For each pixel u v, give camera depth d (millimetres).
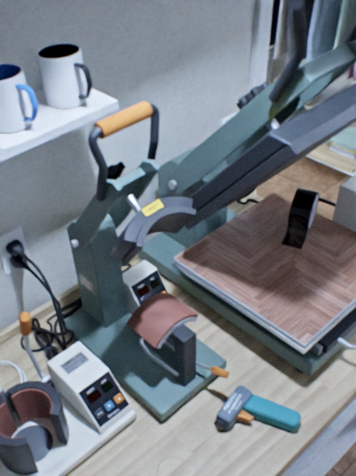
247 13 1408
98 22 1119
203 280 1249
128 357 1233
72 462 1061
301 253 1290
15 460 1010
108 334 1287
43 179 1220
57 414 1016
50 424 1125
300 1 787
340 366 1228
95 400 1094
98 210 991
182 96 1394
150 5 1187
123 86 1246
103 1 1103
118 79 1226
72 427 1117
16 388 1065
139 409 1176
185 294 1426
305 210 1287
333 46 2649
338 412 1157
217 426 1117
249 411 1126
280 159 886
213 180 1049
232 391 1196
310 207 1283
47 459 1068
